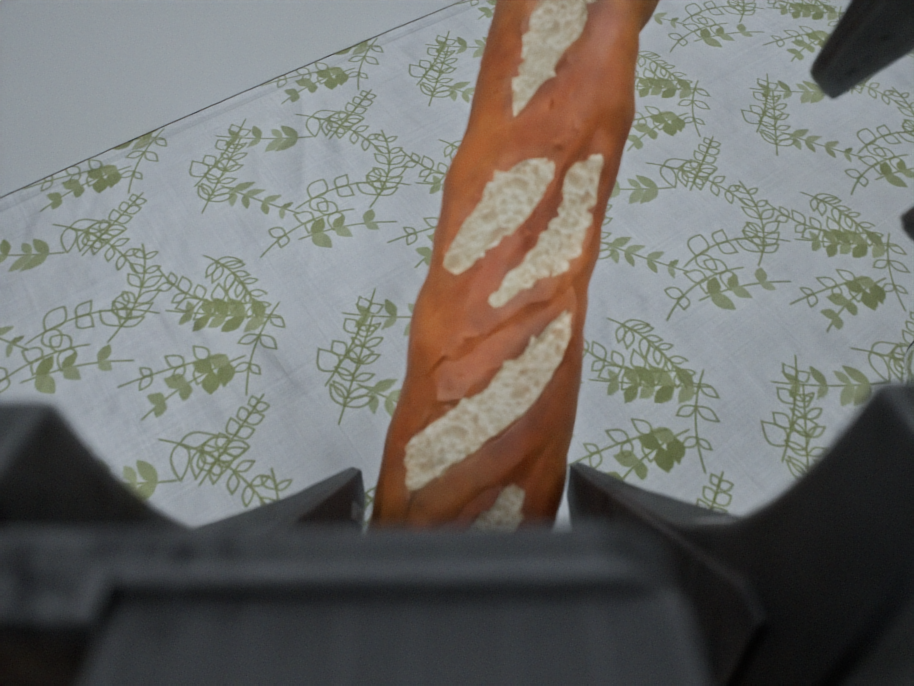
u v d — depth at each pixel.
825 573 0.052
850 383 0.354
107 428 0.333
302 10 0.437
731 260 0.393
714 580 0.072
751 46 0.494
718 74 0.477
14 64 0.355
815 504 0.053
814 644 0.054
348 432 0.335
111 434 0.332
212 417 0.337
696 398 0.348
